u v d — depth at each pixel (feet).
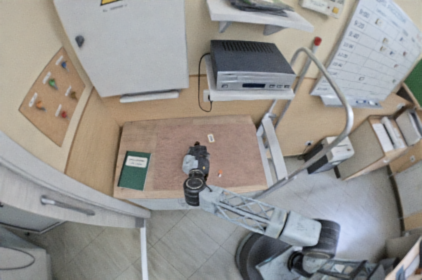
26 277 1.749
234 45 1.796
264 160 3.640
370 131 3.814
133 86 2.043
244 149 2.971
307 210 4.901
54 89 1.390
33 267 2.291
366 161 3.984
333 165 5.062
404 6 0.857
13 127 0.839
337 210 4.800
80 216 1.871
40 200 1.178
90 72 1.712
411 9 0.804
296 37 1.911
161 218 4.773
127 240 4.296
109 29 1.314
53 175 1.331
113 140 3.063
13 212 2.282
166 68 1.874
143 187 2.529
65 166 1.602
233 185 2.626
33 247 2.856
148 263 3.969
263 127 3.290
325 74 1.491
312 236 1.178
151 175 2.686
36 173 1.076
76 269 3.405
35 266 2.402
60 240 3.849
